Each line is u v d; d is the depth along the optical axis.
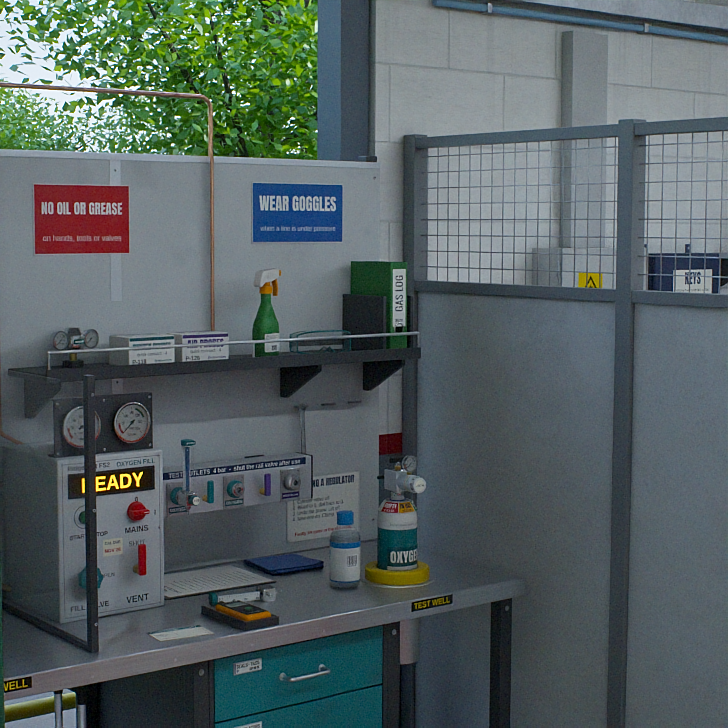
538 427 3.971
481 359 4.134
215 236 3.830
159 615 3.397
